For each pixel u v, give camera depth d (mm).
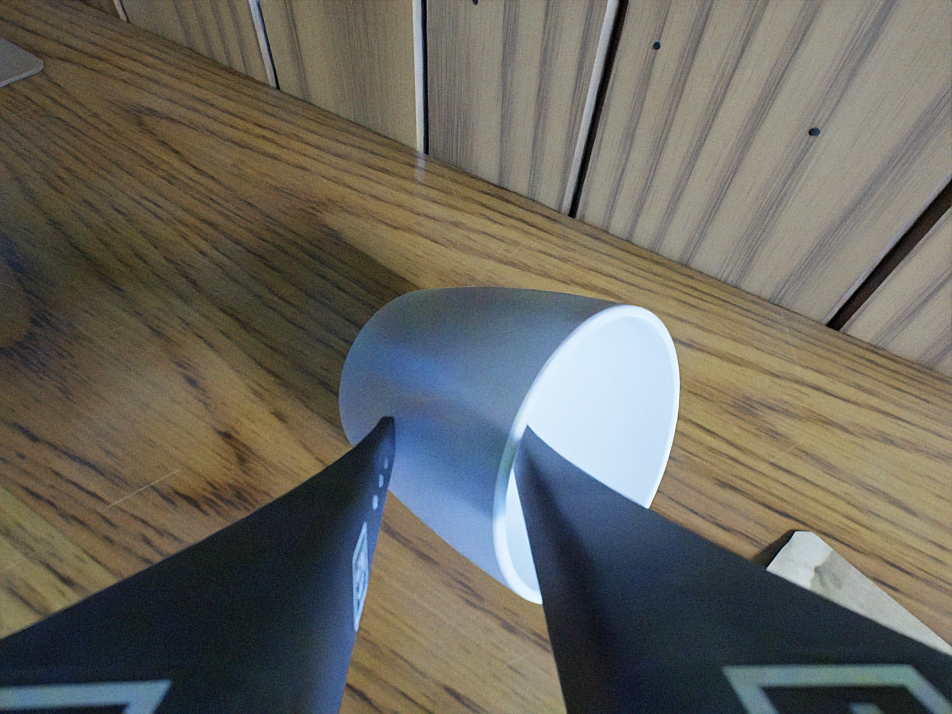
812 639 60
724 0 254
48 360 285
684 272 347
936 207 269
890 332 317
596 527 86
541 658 218
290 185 374
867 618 65
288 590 69
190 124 406
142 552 233
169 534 238
